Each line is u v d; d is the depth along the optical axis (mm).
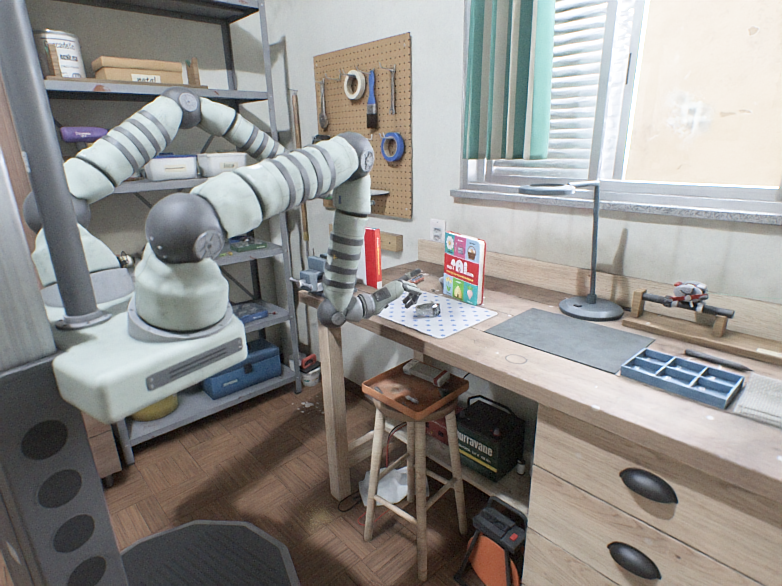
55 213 785
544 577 1123
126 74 1901
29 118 735
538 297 1480
